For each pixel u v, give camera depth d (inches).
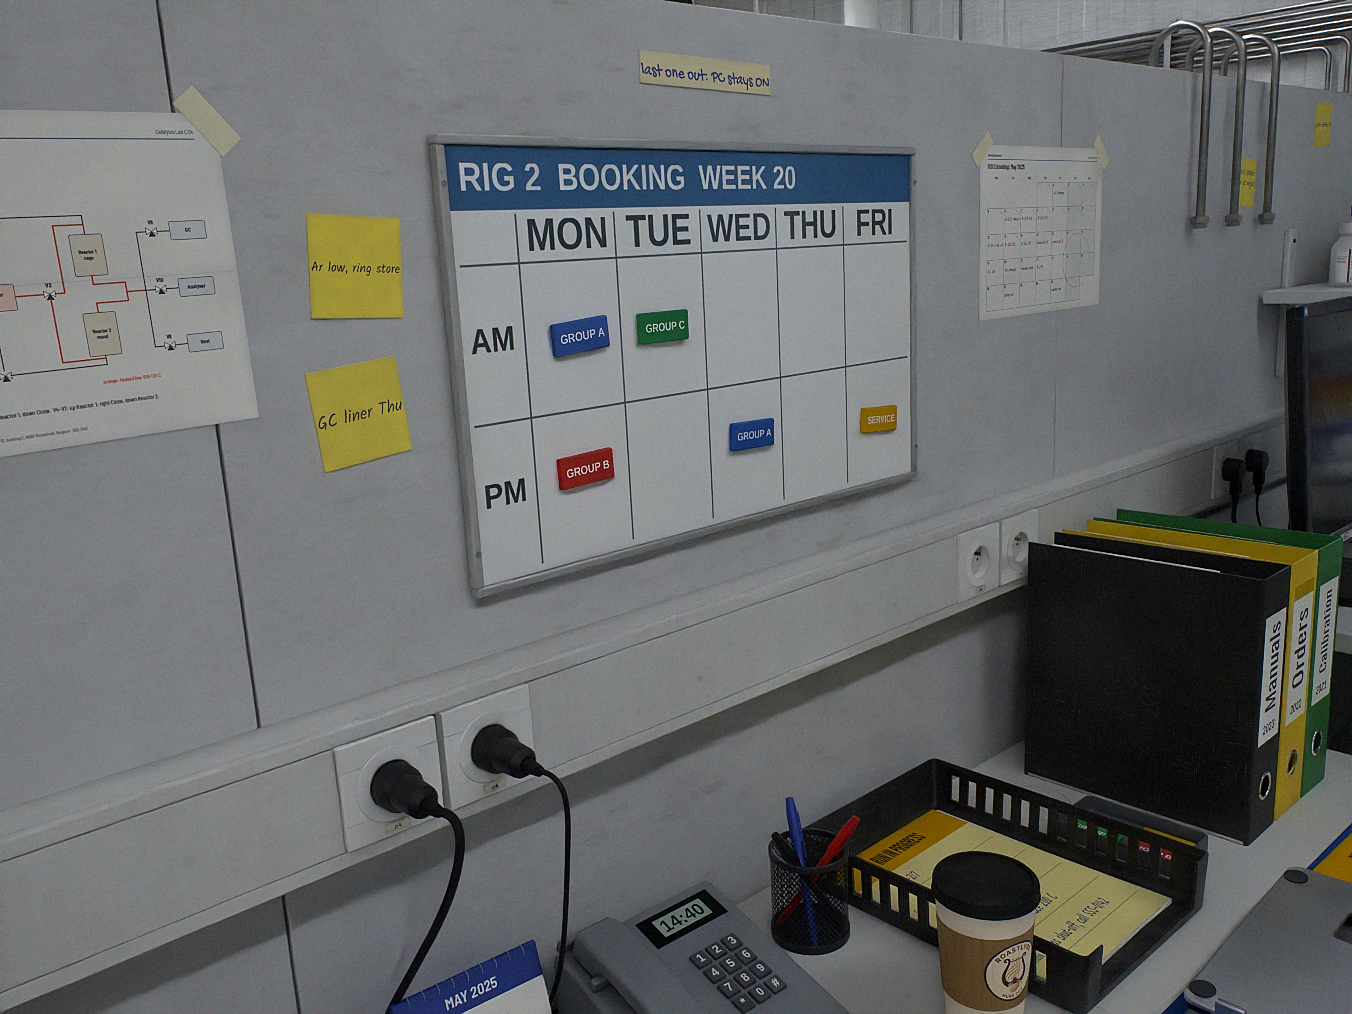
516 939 42.00
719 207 43.50
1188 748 53.27
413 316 35.92
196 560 32.39
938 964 44.85
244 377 32.58
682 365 43.30
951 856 41.51
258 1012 35.49
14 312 28.53
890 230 50.49
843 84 47.75
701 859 48.15
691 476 44.37
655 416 42.72
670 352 42.81
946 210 53.60
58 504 29.81
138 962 32.78
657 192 41.38
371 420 35.37
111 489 30.63
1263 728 51.47
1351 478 65.57
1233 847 52.10
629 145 40.06
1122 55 145.23
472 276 36.74
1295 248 80.35
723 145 43.01
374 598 36.30
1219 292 74.23
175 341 31.19
